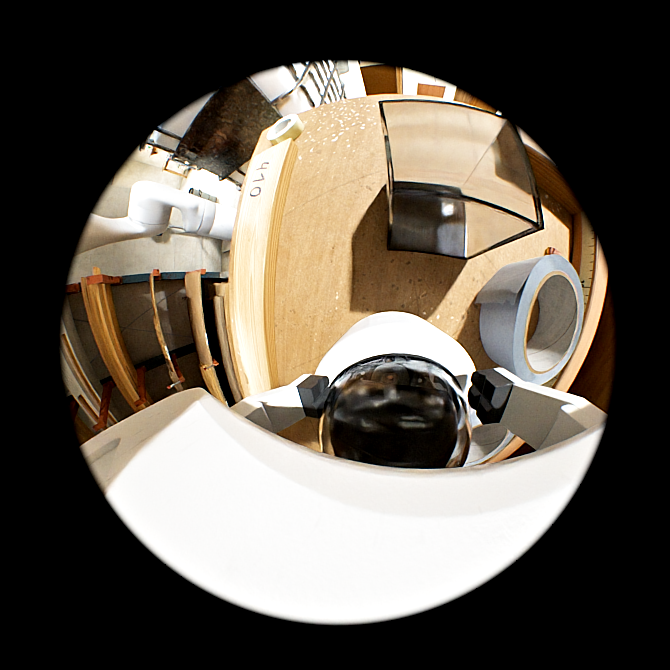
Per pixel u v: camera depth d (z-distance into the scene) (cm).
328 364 8.0
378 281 11.2
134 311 48.5
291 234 12.1
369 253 10.6
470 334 9.6
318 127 5.3
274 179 8.3
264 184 8.8
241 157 30.5
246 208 10.5
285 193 10.1
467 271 8.1
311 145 6.9
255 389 20.5
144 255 42.1
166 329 88.7
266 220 10.4
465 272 8.2
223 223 19.6
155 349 77.7
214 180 92.2
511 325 5.0
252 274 13.1
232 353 135.0
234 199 97.4
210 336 135.4
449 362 5.5
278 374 19.7
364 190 8.4
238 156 28.9
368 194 8.5
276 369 19.2
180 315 103.2
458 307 9.4
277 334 17.1
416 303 10.7
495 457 8.2
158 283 67.1
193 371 132.4
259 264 12.4
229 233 23.1
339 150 6.8
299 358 17.1
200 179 97.3
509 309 5.1
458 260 8.1
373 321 8.4
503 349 6.2
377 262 10.7
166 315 85.7
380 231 9.6
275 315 16.2
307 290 13.7
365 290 11.9
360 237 10.3
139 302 51.9
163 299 74.9
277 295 15.2
